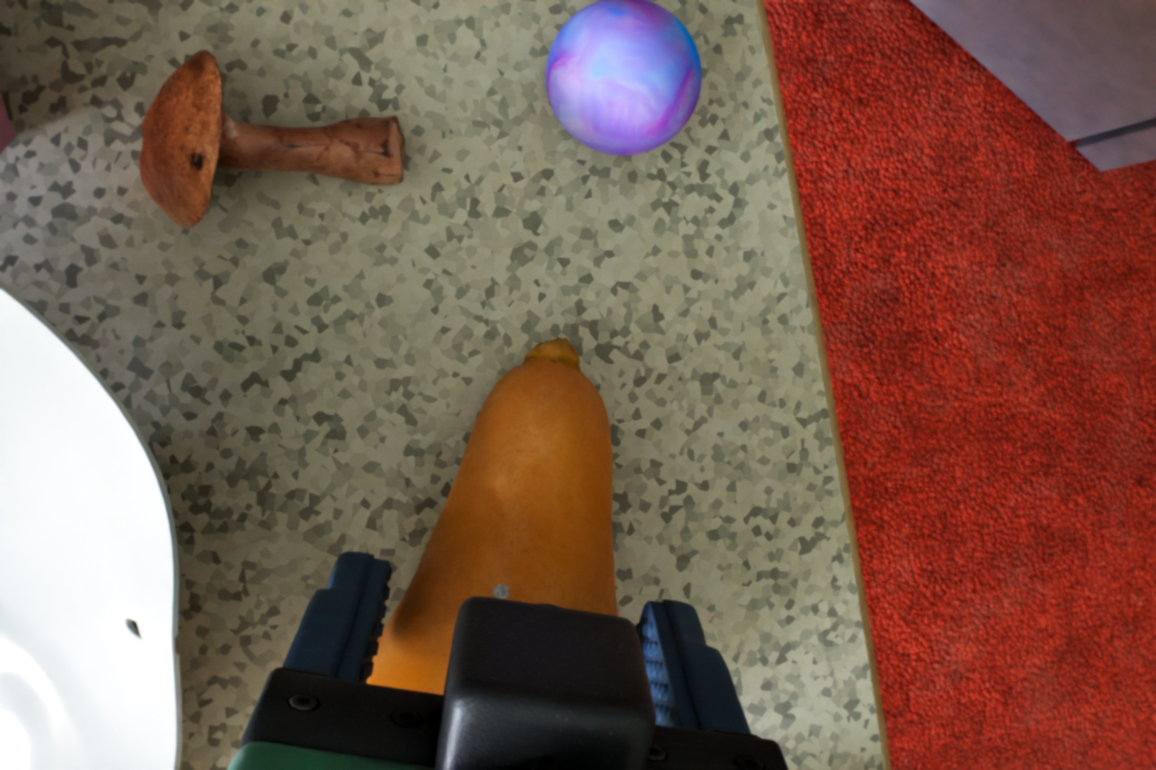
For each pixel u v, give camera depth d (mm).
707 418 291
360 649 193
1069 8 975
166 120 234
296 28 264
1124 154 1117
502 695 137
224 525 261
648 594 287
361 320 268
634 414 286
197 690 260
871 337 1122
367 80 268
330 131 249
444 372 274
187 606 259
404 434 271
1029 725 1176
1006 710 1168
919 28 1132
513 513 238
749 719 295
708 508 291
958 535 1150
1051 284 1175
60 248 251
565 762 138
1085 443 1188
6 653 233
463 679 138
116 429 190
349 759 146
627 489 285
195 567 259
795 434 297
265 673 264
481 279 276
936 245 1139
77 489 201
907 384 1132
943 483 1144
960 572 1151
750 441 294
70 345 185
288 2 263
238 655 262
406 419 271
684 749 165
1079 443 1186
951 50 1142
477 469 246
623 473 285
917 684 1140
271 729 150
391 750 151
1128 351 1201
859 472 1120
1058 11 988
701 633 225
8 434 201
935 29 1137
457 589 231
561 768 138
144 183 243
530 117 278
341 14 266
